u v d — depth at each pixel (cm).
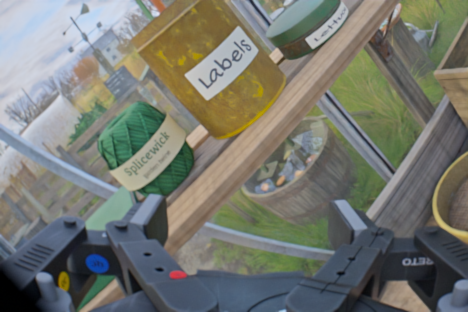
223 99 31.3
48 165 35.4
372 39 60.3
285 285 7.6
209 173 28.3
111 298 18.1
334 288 6.5
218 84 31.1
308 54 39.0
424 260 10.0
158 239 11.5
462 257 8.4
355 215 13.0
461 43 67.2
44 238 6.9
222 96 31.3
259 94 32.6
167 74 31.0
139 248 7.7
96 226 27.5
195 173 30.2
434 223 56.9
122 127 27.5
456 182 60.5
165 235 12.8
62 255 6.7
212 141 34.2
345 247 9.1
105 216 28.7
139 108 29.8
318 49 39.7
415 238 10.5
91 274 8.0
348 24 38.8
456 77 59.3
